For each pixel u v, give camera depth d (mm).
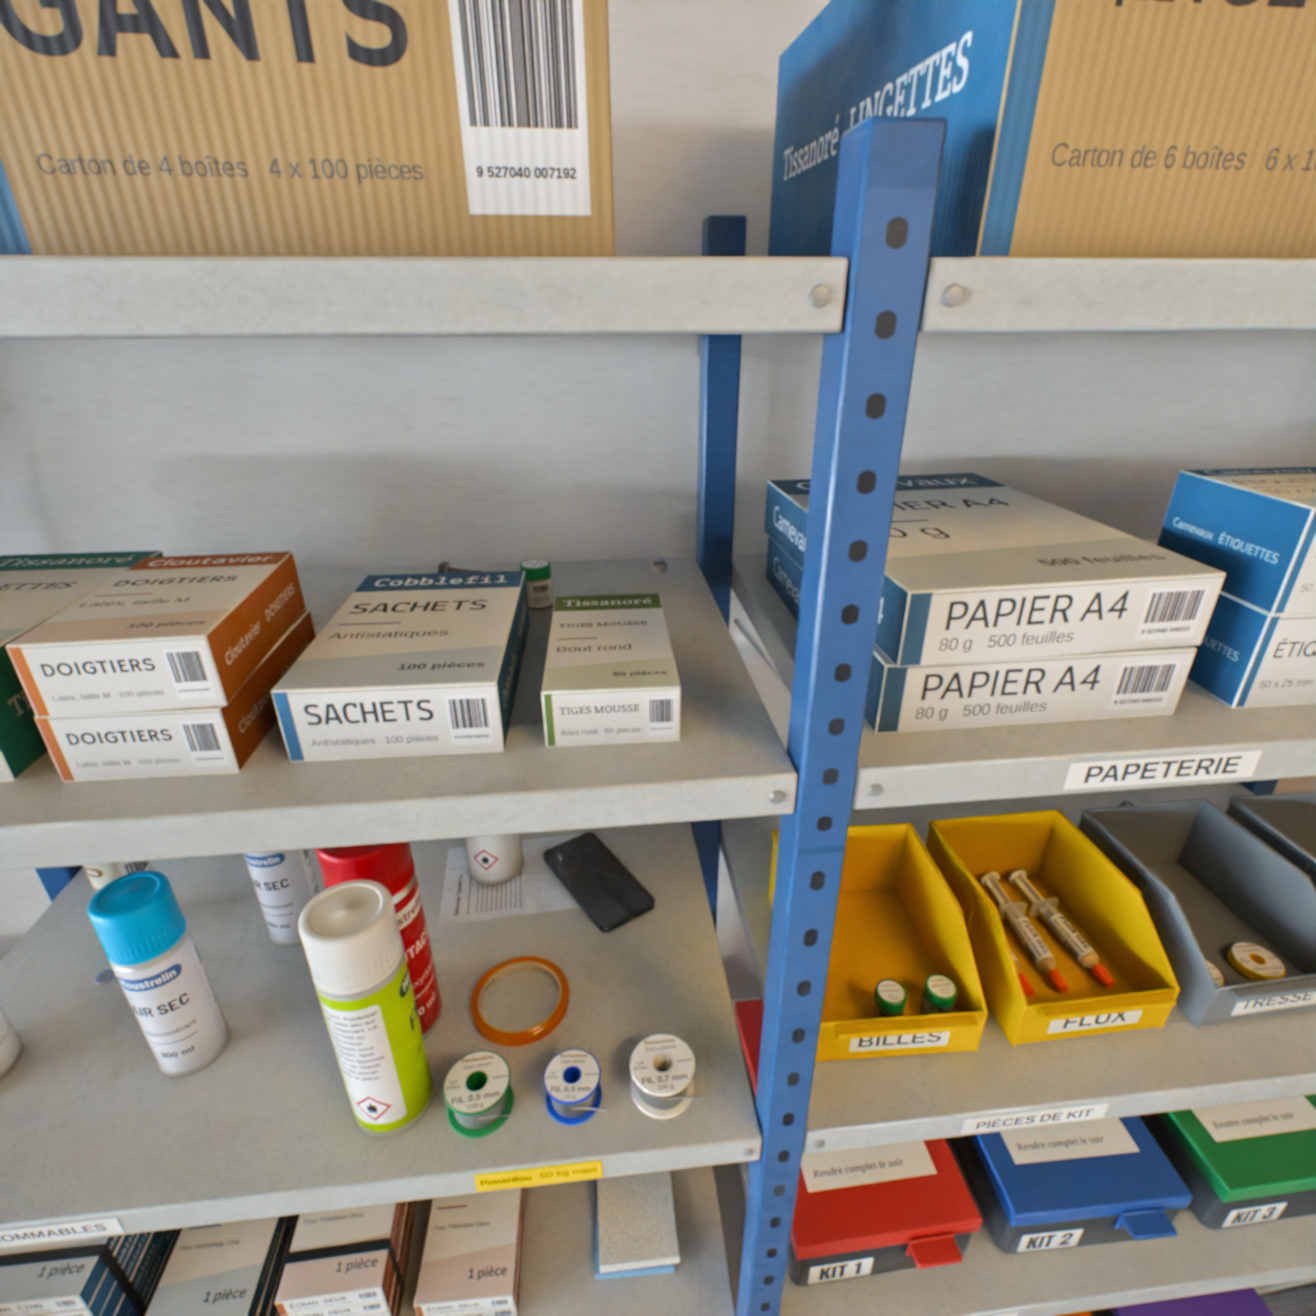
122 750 421
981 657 452
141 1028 682
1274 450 878
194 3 284
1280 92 317
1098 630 457
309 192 315
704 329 318
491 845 823
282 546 801
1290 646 481
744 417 793
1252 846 771
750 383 778
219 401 731
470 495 799
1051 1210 787
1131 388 825
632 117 664
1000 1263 816
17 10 278
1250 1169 823
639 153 677
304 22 291
